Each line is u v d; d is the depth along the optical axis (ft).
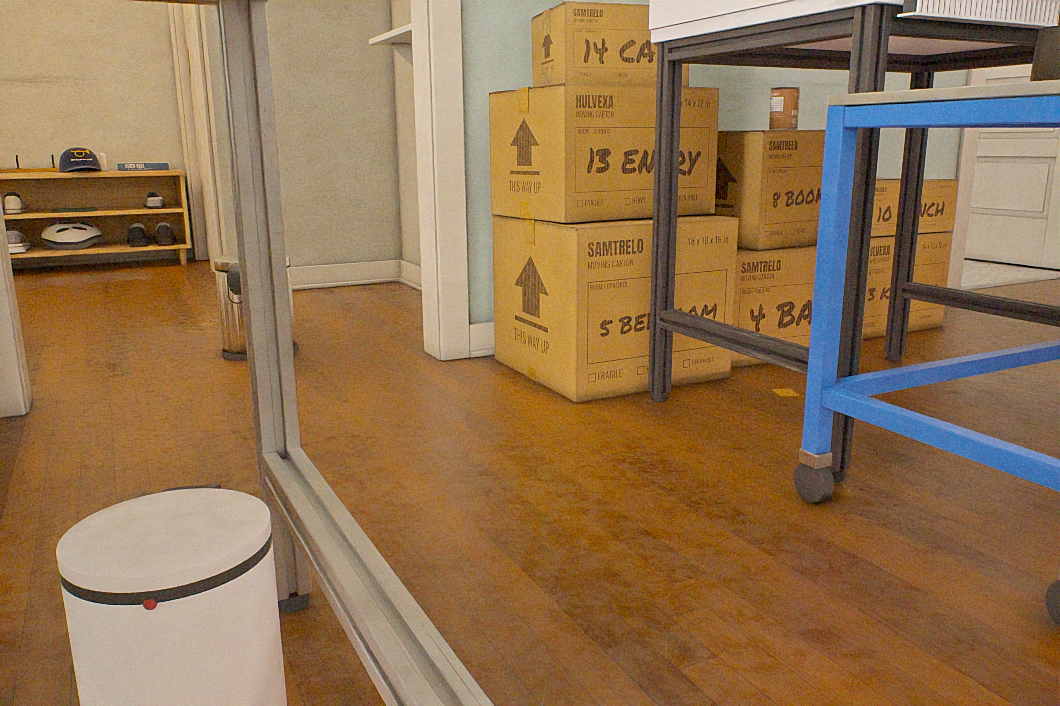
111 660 2.162
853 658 3.238
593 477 5.001
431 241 7.537
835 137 4.148
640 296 6.478
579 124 6.197
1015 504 4.590
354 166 11.540
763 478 4.968
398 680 1.964
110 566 2.131
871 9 4.274
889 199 8.163
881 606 3.597
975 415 6.071
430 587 3.778
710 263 6.719
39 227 13.695
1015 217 13.033
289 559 3.569
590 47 6.517
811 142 7.324
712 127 6.854
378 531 4.326
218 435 5.770
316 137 11.230
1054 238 12.555
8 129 13.285
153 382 7.068
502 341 7.518
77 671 2.258
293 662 3.239
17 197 12.680
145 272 13.162
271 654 2.420
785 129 7.403
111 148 13.986
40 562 4.030
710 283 6.764
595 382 6.463
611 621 3.500
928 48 6.398
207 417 6.152
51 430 5.896
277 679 2.467
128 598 2.112
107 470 5.163
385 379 7.106
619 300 6.397
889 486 4.840
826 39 4.662
